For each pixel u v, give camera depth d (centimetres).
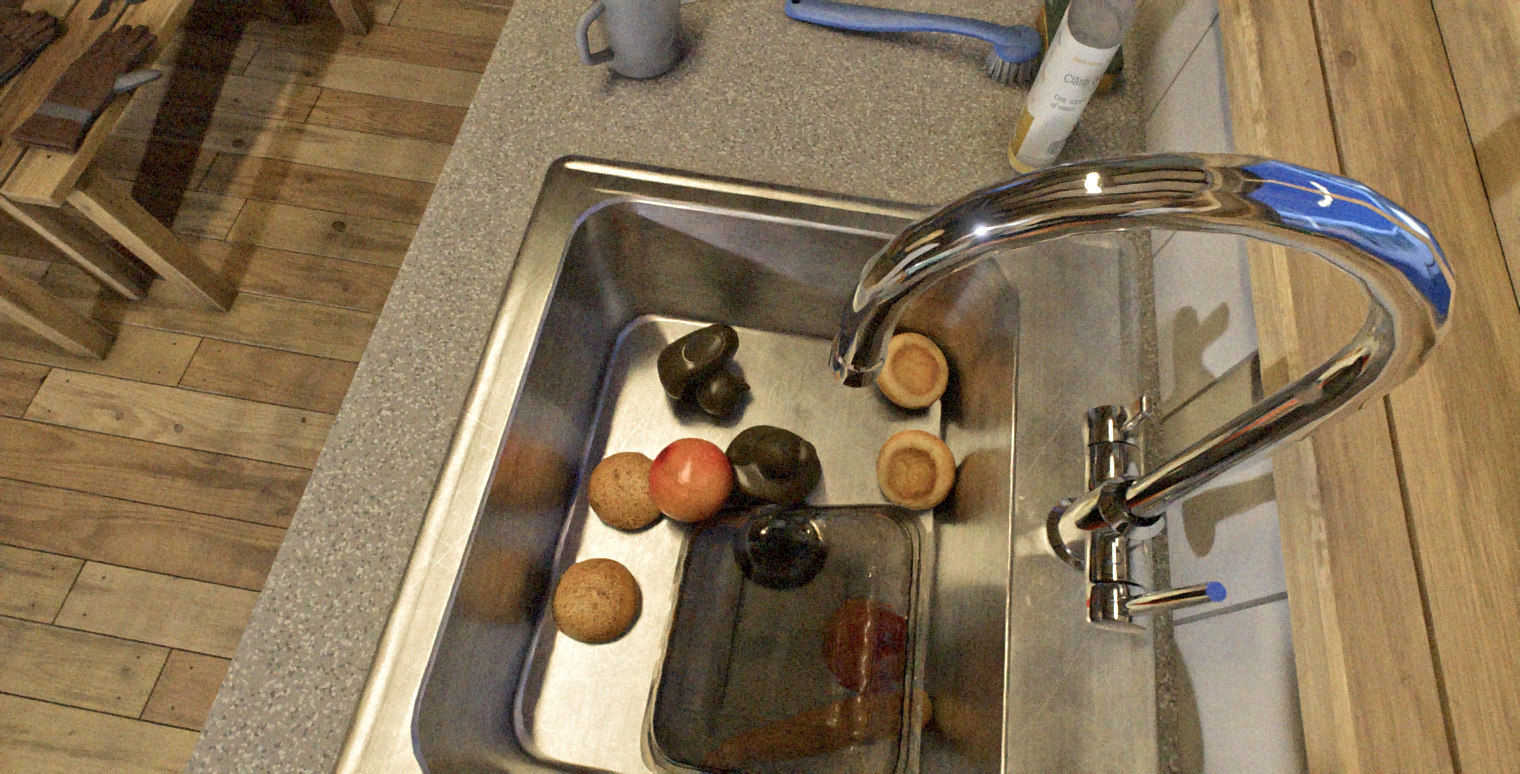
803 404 76.0
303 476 149.0
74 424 152.8
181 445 151.3
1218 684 45.3
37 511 145.3
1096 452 49.7
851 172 66.7
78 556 142.0
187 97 188.6
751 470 68.7
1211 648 46.5
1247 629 43.4
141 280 163.6
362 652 49.8
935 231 25.4
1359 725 31.0
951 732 57.4
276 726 47.9
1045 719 48.5
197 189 177.5
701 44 72.8
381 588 51.5
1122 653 50.2
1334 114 44.7
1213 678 45.9
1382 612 32.9
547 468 65.0
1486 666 32.0
